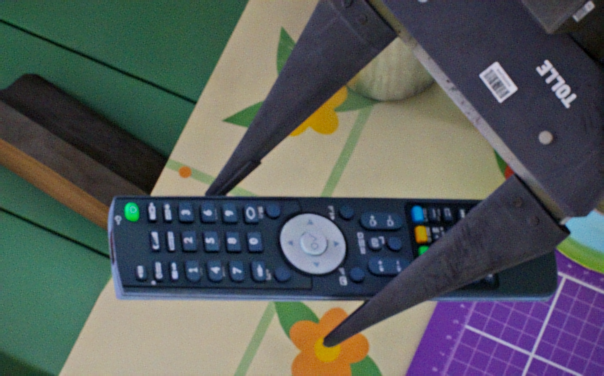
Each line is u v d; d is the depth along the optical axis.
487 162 1.010
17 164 1.299
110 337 0.979
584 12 0.667
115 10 1.374
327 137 1.016
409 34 0.752
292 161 1.011
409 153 1.012
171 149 1.335
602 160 0.714
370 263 0.773
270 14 1.042
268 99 0.767
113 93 1.351
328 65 0.756
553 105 0.720
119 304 0.985
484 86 0.729
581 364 0.968
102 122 1.302
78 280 1.303
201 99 1.025
